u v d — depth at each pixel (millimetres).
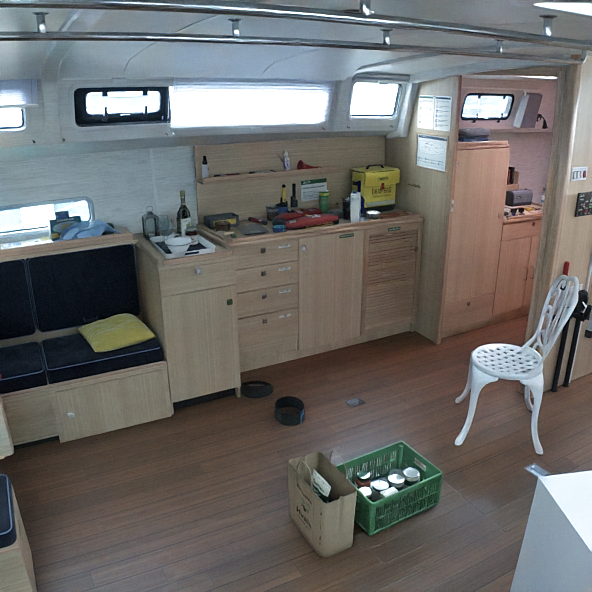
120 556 2243
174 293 3042
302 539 2355
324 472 2458
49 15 1490
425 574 2155
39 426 2900
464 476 2727
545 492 1631
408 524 2428
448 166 3725
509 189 4768
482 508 2505
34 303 3144
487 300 4323
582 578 1410
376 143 4241
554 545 1566
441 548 2284
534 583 1679
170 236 3480
